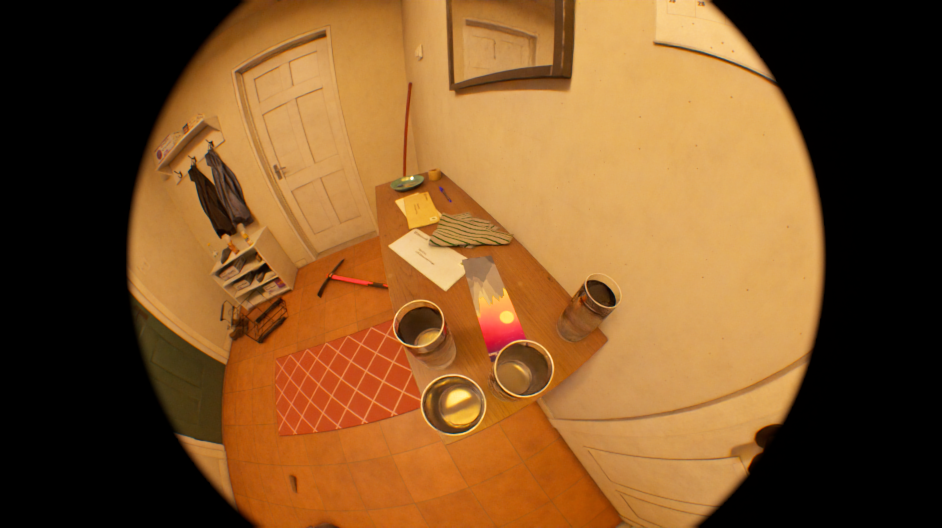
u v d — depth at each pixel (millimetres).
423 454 605
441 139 804
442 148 836
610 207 246
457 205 656
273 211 1061
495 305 374
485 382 268
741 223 70
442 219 566
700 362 128
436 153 950
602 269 300
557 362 284
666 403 178
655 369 211
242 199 790
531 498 410
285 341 947
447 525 300
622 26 73
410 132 1335
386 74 903
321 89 784
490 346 313
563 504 349
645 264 215
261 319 1020
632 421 243
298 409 626
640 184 186
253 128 594
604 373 345
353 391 805
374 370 919
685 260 152
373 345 1034
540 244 453
